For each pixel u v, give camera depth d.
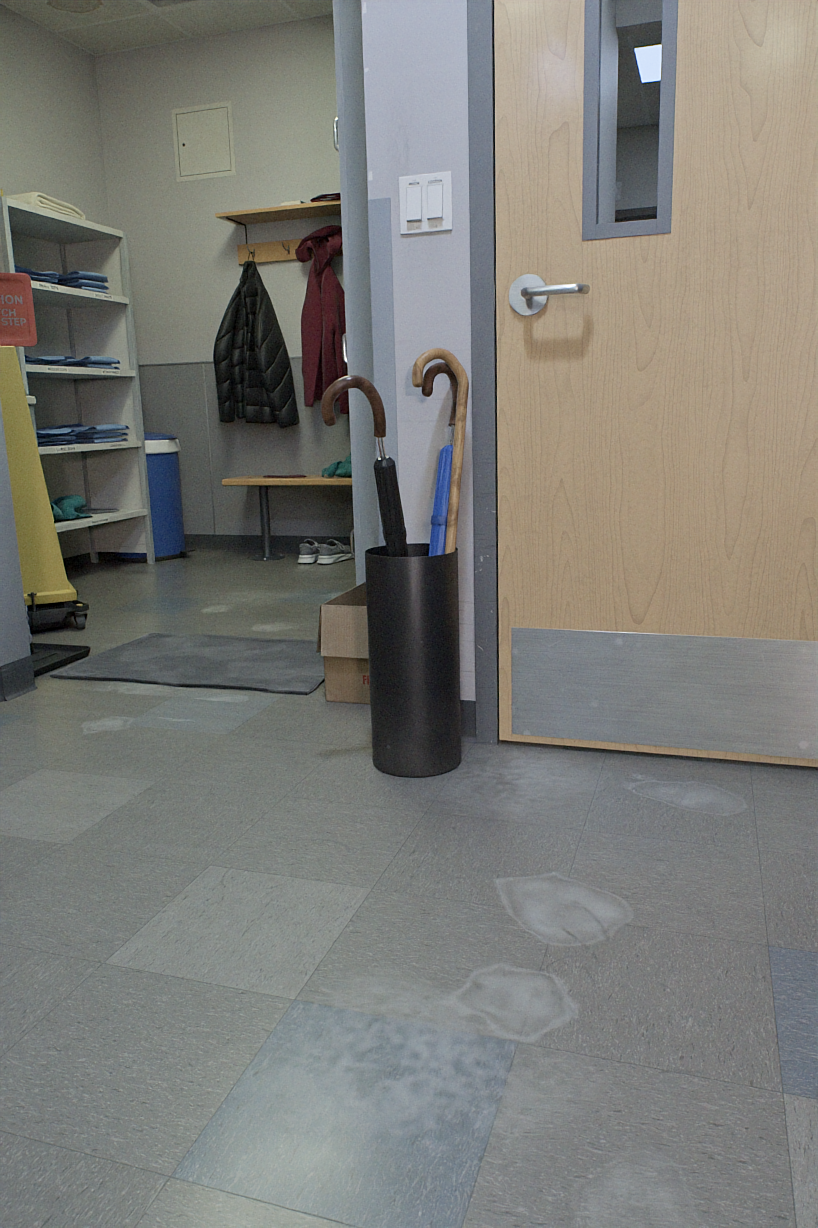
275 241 4.839
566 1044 1.132
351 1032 1.166
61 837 1.737
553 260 1.884
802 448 1.811
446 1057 1.115
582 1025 1.166
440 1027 1.170
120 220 5.119
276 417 4.900
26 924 1.439
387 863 1.599
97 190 5.032
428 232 1.957
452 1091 1.059
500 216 1.899
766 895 1.459
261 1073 1.098
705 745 1.994
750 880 1.506
